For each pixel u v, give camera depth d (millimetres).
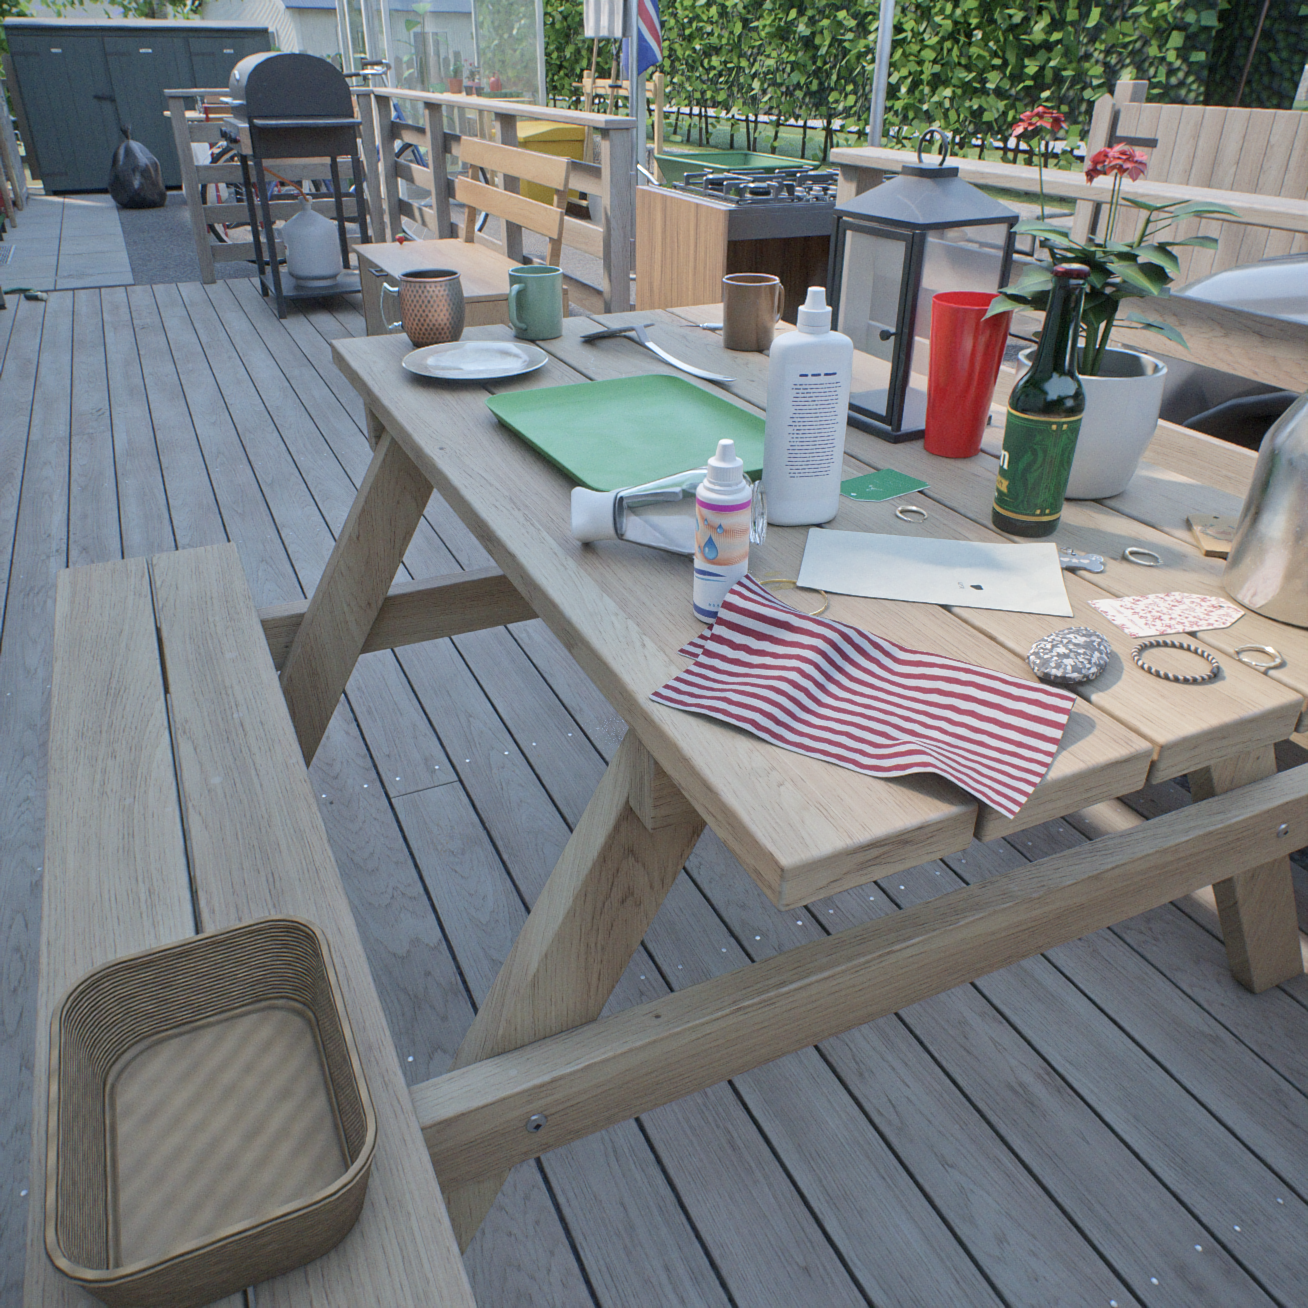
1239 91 4326
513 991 848
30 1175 727
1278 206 1419
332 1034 778
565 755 1941
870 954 955
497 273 3695
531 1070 845
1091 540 947
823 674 720
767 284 1495
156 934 925
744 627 754
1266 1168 1226
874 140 3933
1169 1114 1288
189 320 5058
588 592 852
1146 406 979
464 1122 819
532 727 2021
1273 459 787
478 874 1659
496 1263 1126
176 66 9304
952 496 1040
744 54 6883
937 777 636
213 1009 834
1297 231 1397
